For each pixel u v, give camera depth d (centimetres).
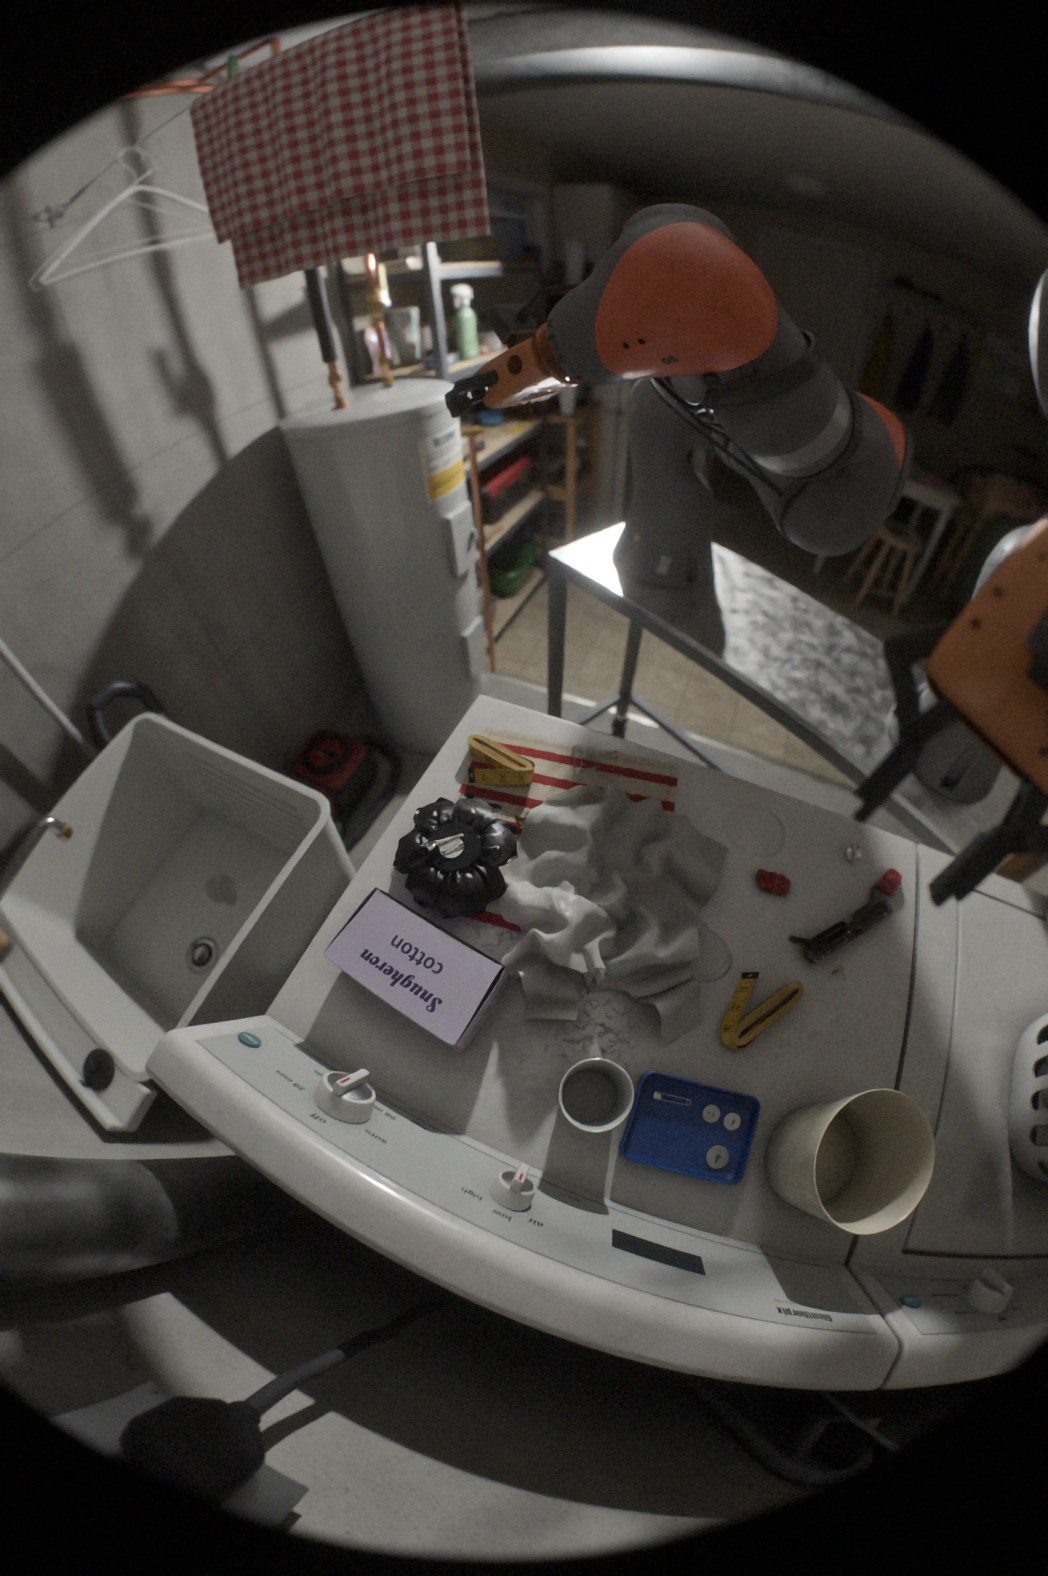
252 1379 19.8
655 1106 42.0
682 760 66.4
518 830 61.6
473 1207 30.3
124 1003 71.1
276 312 93.1
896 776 18.4
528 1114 42.9
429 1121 42.1
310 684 170.1
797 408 35.1
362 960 47.3
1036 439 219.5
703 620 92.8
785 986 46.0
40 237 34.4
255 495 118.4
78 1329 14.3
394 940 48.4
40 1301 14.2
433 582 132.5
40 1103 39.3
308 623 158.1
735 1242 32.8
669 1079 43.0
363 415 92.6
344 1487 11.2
